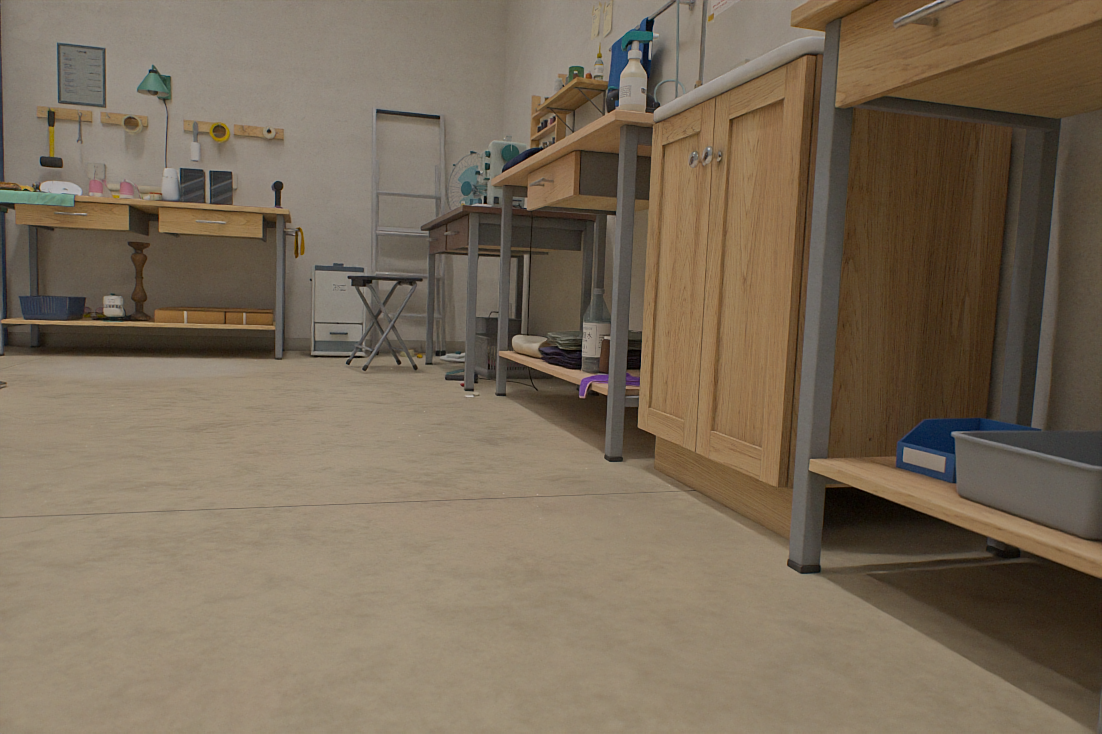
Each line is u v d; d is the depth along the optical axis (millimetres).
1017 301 1295
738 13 2311
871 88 1062
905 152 1324
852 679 869
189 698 775
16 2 4252
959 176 1361
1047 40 822
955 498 970
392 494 1569
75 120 4380
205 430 2159
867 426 1357
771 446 1336
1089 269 1266
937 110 1164
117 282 4525
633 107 1916
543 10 4239
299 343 4840
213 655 866
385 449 2001
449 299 5089
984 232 1388
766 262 1371
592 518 1456
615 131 1973
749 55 2251
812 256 1182
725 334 1502
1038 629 1027
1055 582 1209
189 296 4642
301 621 962
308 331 4856
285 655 873
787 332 1296
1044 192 1265
